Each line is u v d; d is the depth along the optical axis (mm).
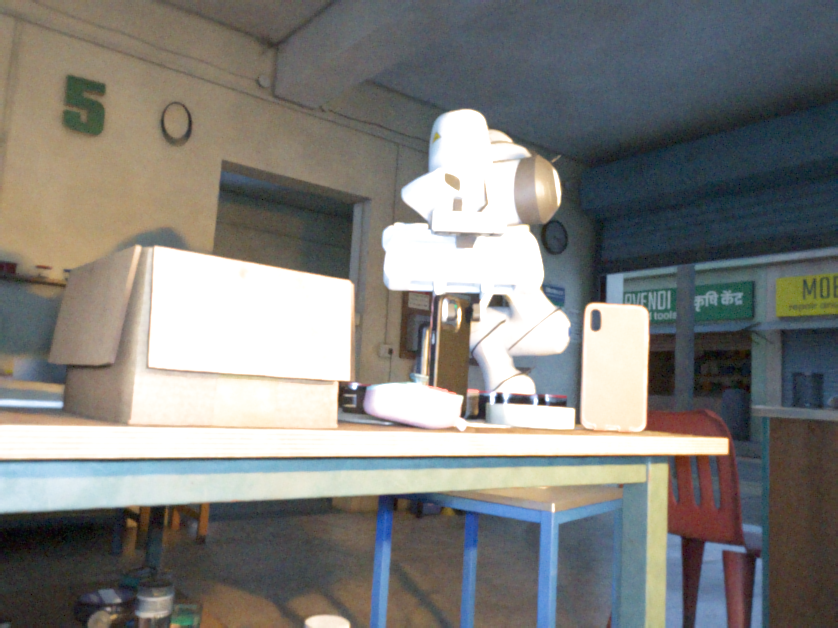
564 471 770
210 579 2980
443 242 899
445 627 2547
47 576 2888
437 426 636
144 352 474
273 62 4611
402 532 4225
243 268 516
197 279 492
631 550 866
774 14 3933
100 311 503
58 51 3820
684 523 2220
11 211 3641
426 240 897
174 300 479
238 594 2793
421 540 4028
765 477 1967
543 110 5404
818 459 1865
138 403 472
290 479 568
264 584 2953
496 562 3603
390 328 5072
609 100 5157
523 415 800
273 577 3068
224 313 500
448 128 958
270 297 527
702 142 5430
